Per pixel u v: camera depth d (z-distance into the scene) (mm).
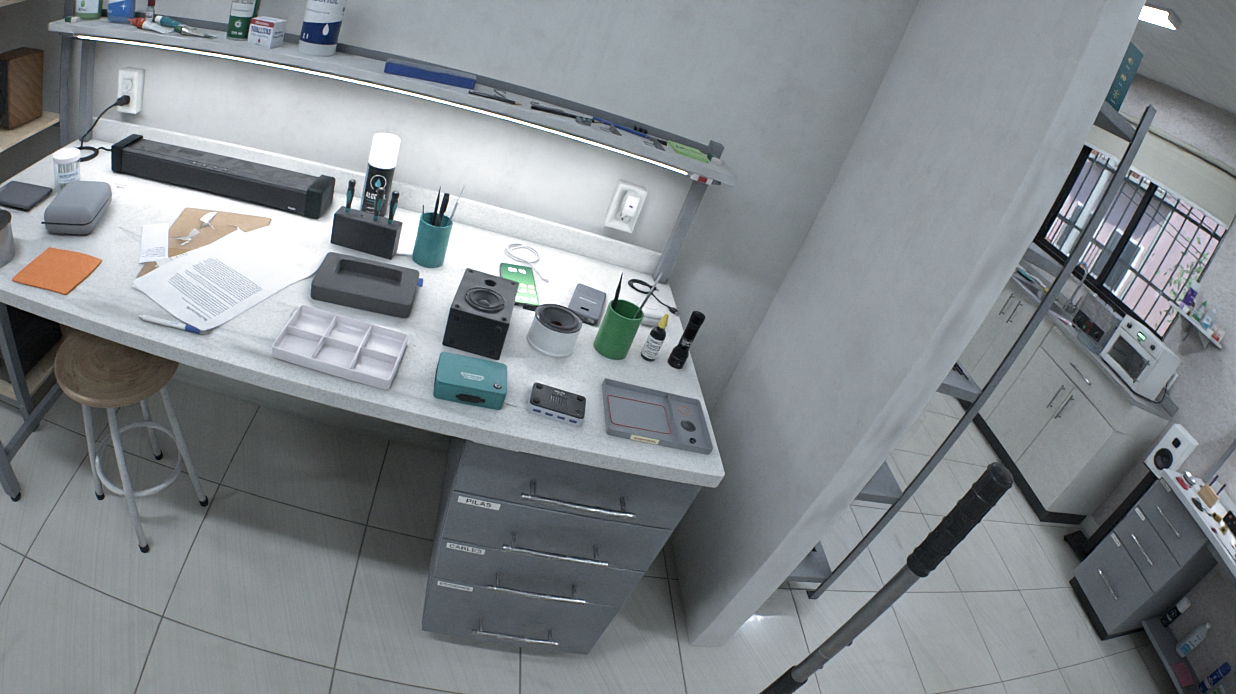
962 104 1027
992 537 2509
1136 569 1984
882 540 2246
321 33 1021
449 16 1179
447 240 1204
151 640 996
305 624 1232
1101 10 678
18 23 930
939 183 1072
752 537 1450
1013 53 890
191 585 1160
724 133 1389
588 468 998
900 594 798
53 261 767
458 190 1416
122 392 950
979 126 973
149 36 916
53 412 1297
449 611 1233
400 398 882
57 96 1084
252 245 1042
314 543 1427
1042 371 2995
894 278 1165
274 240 1087
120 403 938
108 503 1199
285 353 836
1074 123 793
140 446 1387
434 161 1369
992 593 2161
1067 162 834
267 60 1004
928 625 1907
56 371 896
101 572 1048
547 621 1275
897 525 2359
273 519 1428
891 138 1257
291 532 1422
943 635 1881
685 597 1700
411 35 1193
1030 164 838
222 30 1046
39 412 1135
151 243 927
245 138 1267
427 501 1699
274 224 1138
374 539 1519
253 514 1410
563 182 1430
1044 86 812
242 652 1095
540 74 1277
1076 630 2088
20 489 1043
